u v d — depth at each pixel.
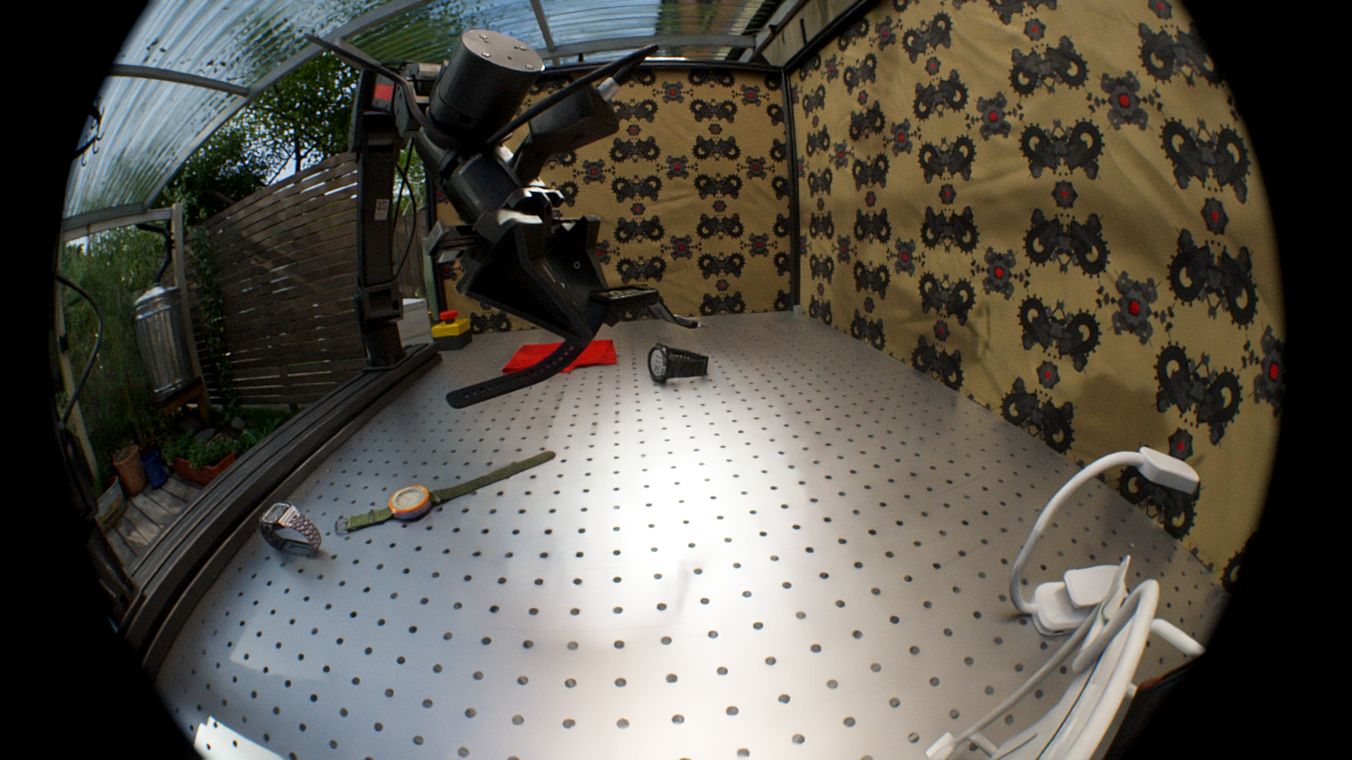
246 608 0.107
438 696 0.116
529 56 0.199
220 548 0.131
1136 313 0.153
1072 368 0.237
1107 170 0.155
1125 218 0.149
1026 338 0.302
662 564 0.226
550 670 0.146
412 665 0.130
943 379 0.453
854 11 0.438
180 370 1.275
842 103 0.594
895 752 0.078
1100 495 0.171
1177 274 0.097
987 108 0.286
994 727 0.063
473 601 0.186
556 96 0.172
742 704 0.126
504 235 0.187
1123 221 0.152
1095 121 0.148
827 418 0.405
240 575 0.131
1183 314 0.095
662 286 0.906
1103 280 0.190
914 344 0.516
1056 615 0.098
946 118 0.360
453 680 0.128
